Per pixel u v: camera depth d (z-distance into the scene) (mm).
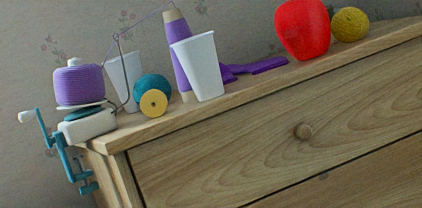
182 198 1714
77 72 1743
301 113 1782
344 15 1874
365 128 1823
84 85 1746
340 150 1808
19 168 2025
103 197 1938
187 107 1740
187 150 1715
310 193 1791
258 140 1757
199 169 1723
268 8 2191
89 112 1760
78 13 2057
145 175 1693
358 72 1816
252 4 2179
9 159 2018
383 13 2161
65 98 1751
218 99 1707
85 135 1752
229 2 2162
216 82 1744
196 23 2139
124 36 2089
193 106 1725
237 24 2169
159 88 1867
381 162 1835
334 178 1805
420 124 1860
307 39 1801
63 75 1747
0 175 2013
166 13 1807
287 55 2034
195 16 2138
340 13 1883
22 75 2023
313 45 1807
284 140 1772
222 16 2157
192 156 1718
